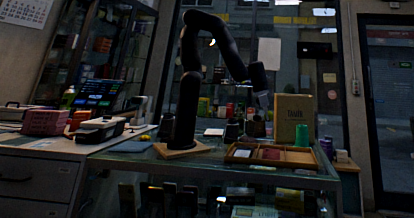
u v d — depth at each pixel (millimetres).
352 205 2073
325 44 2906
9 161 869
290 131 1161
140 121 1289
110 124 1042
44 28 1684
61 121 1072
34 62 1620
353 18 2967
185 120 963
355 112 2597
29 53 1587
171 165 821
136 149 905
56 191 822
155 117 2802
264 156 896
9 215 809
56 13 1772
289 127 1167
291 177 780
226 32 1082
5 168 862
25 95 1567
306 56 2875
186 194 935
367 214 2238
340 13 3042
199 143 1013
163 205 953
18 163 864
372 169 2444
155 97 2830
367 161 2431
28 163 861
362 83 2695
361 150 2469
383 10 2971
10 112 1293
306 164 822
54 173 843
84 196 824
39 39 1651
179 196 937
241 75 967
